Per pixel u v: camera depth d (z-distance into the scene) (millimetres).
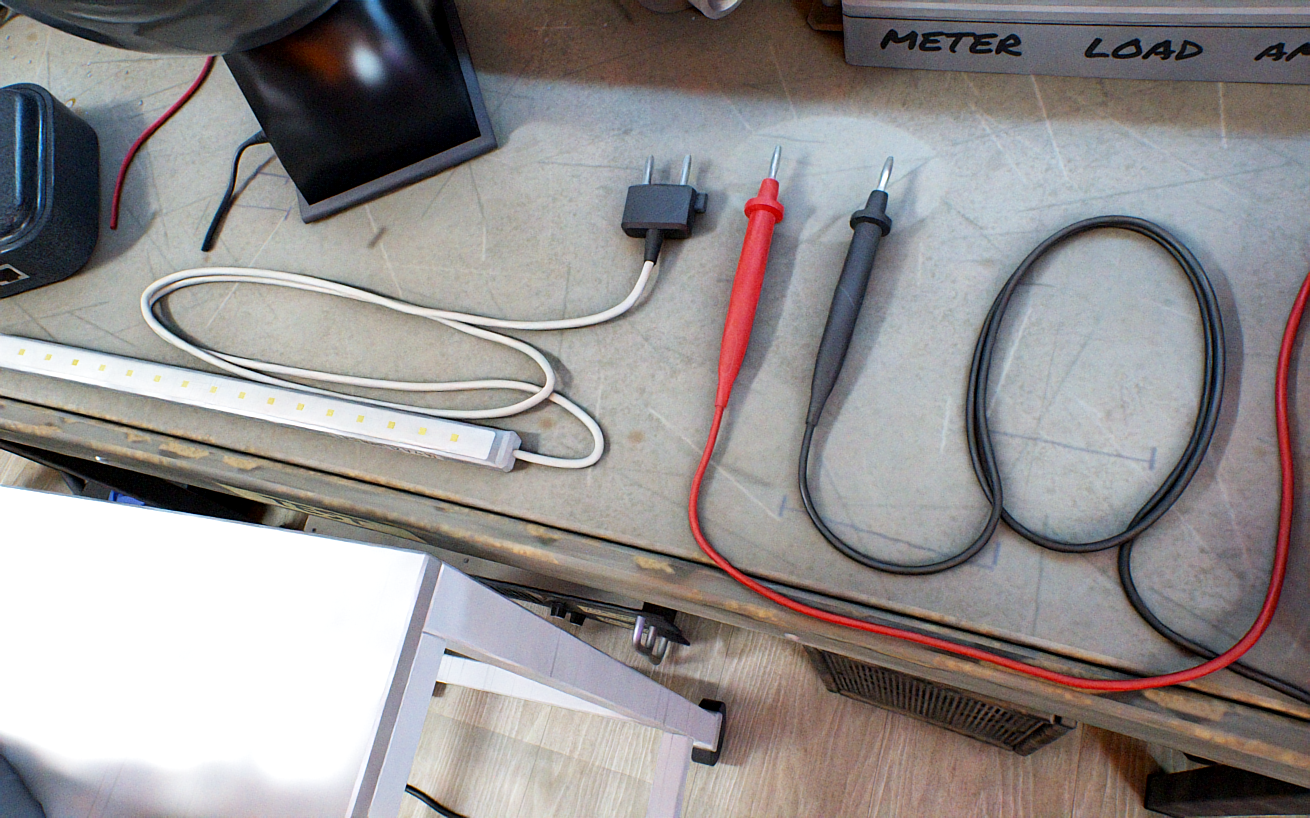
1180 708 357
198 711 421
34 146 545
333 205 522
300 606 428
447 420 458
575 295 476
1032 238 432
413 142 508
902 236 446
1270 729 350
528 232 496
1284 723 350
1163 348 402
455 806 1208
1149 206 425
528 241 494
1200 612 366
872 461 413
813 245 455
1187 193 423
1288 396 385
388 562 425
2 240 529
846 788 1114
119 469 1107
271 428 490
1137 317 409
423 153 515
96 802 418
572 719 1211
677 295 463
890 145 464
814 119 479
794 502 414
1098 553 380
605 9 535
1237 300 402
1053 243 423
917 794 1096
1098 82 451
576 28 535
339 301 508
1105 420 397
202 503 1231
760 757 1146
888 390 422
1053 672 367
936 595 388
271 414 481
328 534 1171
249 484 484
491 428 452
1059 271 423
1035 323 418
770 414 431
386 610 418
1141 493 385
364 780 398
